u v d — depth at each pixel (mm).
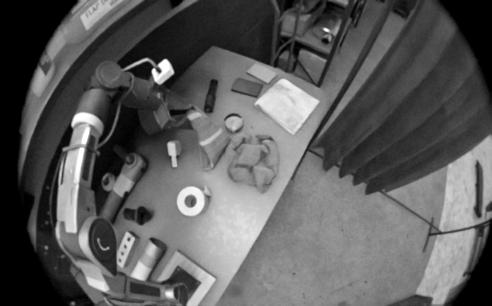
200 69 743
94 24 166
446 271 1139
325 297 1201
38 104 128
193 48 700
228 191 577
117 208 512
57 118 292
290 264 1299
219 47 856
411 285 1164
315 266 1292
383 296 1162
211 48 792
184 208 508
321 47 1273
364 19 2534
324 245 1347
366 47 497
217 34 776
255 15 939
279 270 1283
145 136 634
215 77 726
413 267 1233
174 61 649
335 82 1880
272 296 1211
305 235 1374
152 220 538
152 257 451
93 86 202
